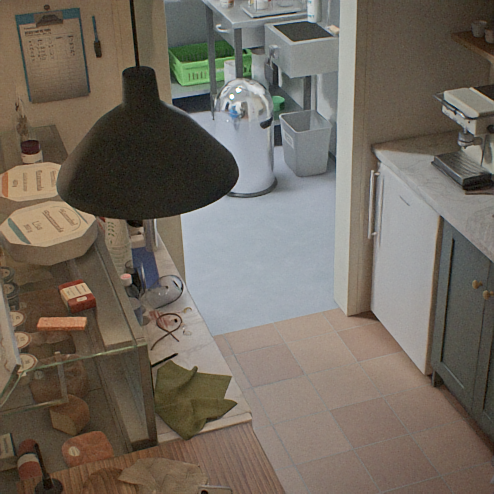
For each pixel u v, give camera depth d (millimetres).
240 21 5561
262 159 5433
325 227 5179
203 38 7066
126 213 1290
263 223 5238
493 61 3575
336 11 5423
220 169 1355
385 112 3942
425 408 3848
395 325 4153
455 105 3558
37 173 2940
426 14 3774
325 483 3498
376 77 3843
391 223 3979
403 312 4042
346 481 3504
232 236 5121
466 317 3531
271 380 4033
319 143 5633
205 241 5082
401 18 3745
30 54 3311
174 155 1312
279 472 3554
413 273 3867
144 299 3005
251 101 5244
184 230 5194
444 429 3736
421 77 3915
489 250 3213
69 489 2289
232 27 5563
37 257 2569
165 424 2484
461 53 3922
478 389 3536
